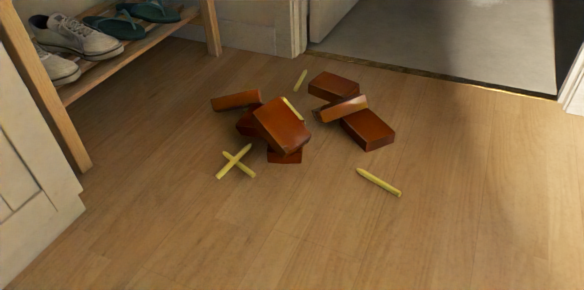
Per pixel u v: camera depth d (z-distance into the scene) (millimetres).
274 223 844
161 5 1210
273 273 756
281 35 1310
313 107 1145
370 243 799
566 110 1084
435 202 871
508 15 1557
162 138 1064
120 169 981
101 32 1161
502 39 1413
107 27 1174
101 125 1116
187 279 752
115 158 1011
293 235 819
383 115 1107
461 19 1543
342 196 893
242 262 776
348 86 1159
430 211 853
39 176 719
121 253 800
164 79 1285
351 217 849
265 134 937
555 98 1136
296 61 1342
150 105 1180
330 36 1469
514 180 911
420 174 935
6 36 735
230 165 954
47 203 748
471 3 1653
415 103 1144
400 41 1424
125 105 1184
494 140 1015
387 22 1542
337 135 1050
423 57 1335
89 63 1049
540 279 728
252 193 908
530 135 1025
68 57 1077
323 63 1326
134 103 1190
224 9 1356
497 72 1253
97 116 1148
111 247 811
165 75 1304
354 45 1412
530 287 717
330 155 994
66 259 793
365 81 1237
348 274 749
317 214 858
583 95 1041
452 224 826
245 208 876
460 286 723
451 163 959
